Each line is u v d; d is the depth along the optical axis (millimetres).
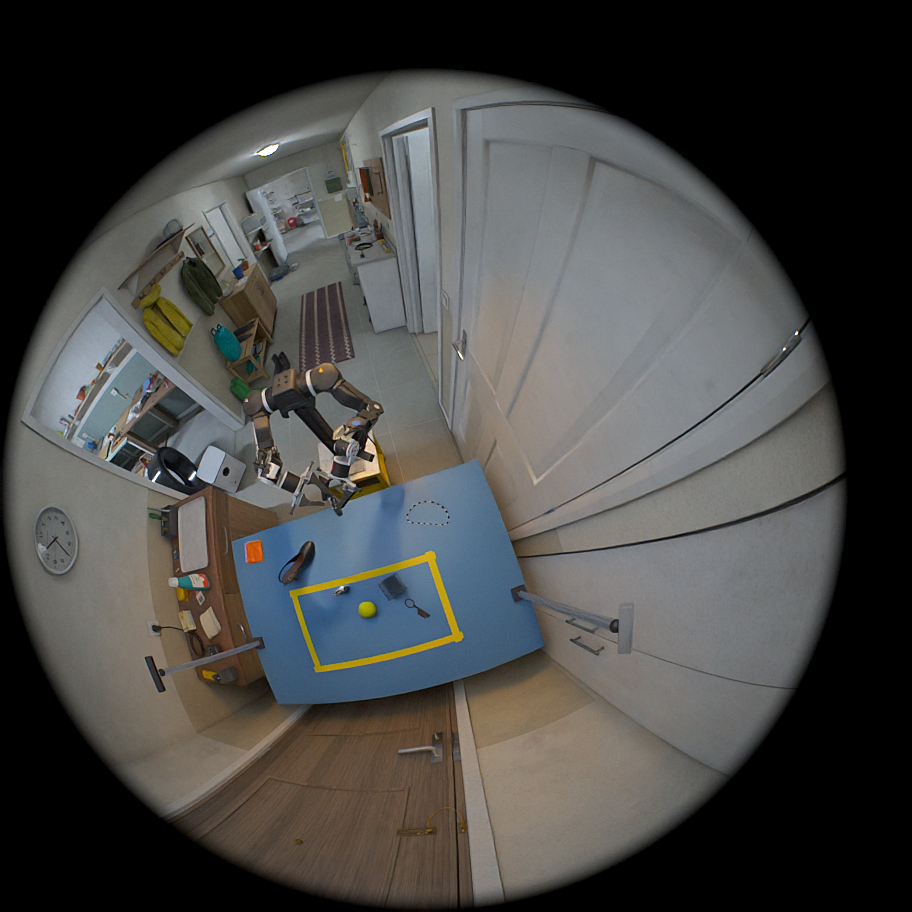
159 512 1005
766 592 97
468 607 975
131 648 480
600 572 585
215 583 979
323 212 2934
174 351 1122
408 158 646
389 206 1142
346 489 760
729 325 99
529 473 889
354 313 2587
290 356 2456
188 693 681
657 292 186
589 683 675
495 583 995
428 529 1073
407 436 2066
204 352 1590
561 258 324
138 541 788
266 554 1076
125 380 1358
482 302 743
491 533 1052
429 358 2290
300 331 2565
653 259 153
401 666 917
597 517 540
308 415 981
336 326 2528
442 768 508
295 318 2683
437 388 2183
